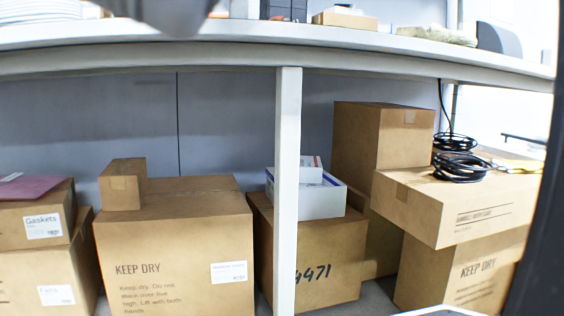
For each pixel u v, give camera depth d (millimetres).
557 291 208
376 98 1575
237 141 1412
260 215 1080
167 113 1290
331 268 1036
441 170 875
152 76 1236
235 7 544
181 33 155
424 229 722
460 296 883
